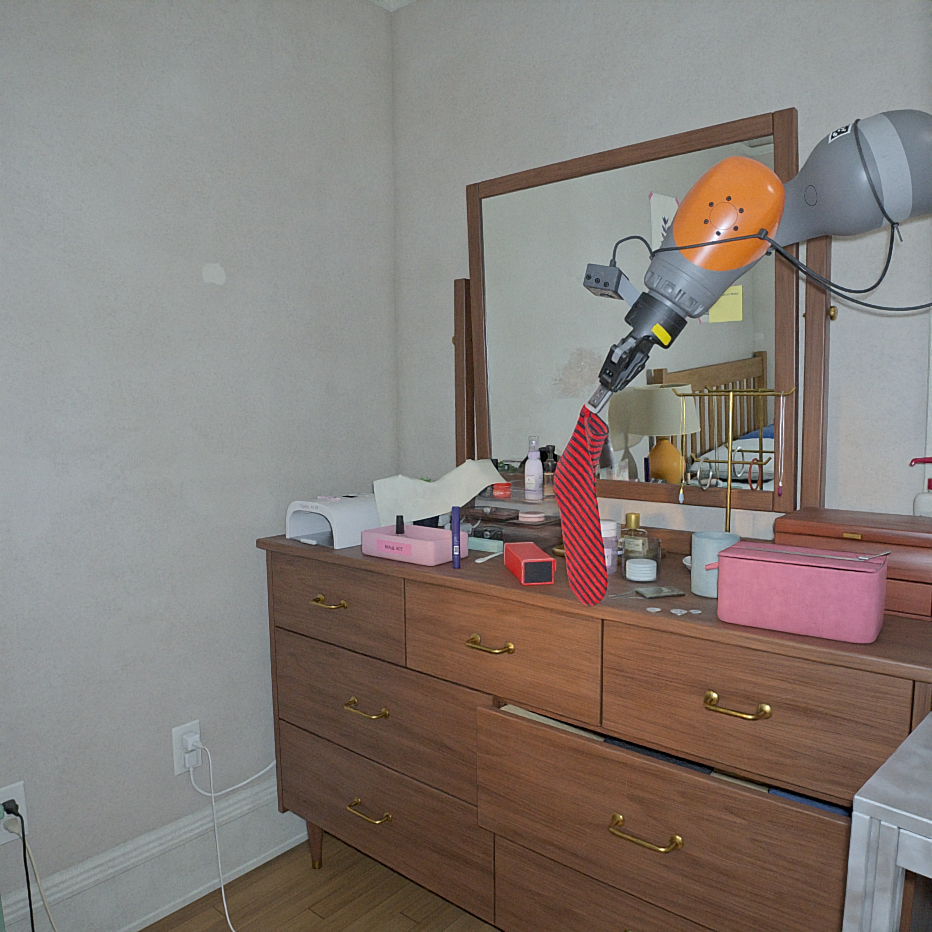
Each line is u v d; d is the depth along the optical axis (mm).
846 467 1367
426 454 2063
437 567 1404
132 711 1556
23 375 1358
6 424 1339
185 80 1569
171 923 1585
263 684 1816
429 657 1404
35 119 1342
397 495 1621
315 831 1772
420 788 1450
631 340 977
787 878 939
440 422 2020
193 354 1627
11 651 1363
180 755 1643
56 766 1435
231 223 1680
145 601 1569
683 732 1076
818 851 911
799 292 1396
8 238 1322
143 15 1485
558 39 1687
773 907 954
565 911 1242
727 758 1035
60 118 1376
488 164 1847
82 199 1420
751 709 1007
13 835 1370
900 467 1307
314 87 1835
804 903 927
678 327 975
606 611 1123
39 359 1378
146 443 1554
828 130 1336
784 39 1370
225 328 1685
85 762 1481
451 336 1970
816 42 1334
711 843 1006
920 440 1283
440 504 1613
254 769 1806
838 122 1324
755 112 1418
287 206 1796
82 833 1479
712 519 1545
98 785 1503
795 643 944
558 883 1247
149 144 1518
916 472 1291
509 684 1283
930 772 685
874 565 937
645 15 1546
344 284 1950
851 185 862
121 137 1471
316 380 1896
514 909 1316
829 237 1280
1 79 1291
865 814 643
